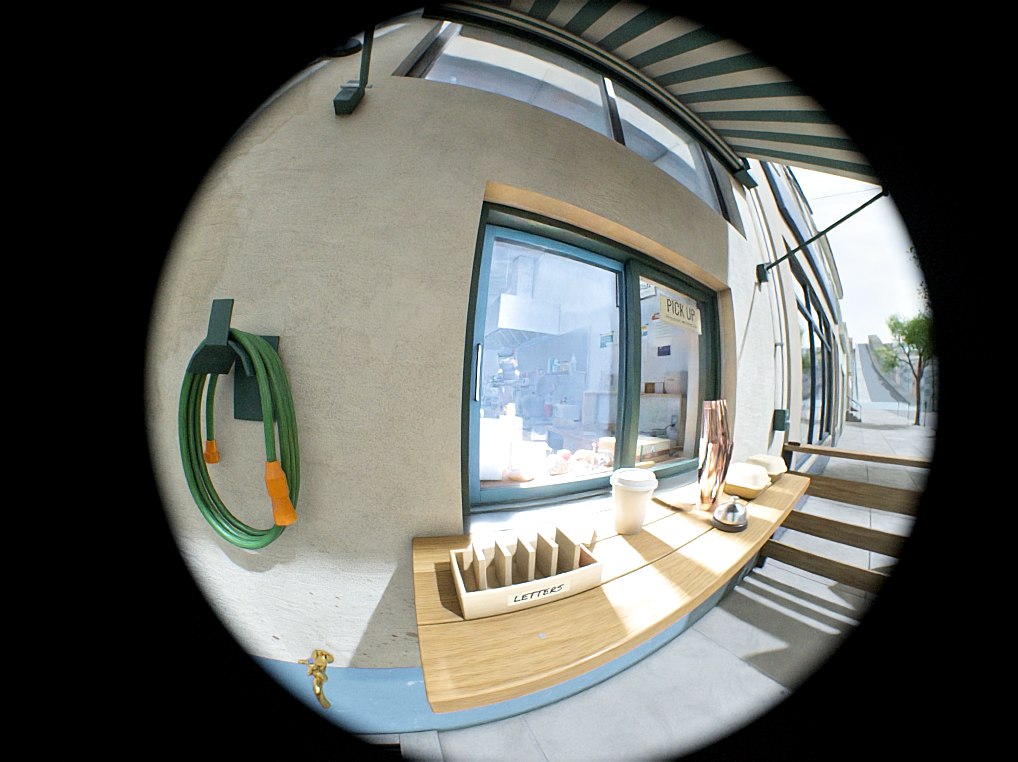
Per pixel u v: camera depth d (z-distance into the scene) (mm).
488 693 136
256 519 274
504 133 474
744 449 931
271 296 299
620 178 627
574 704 543
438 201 425
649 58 493
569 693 578
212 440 224
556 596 287
